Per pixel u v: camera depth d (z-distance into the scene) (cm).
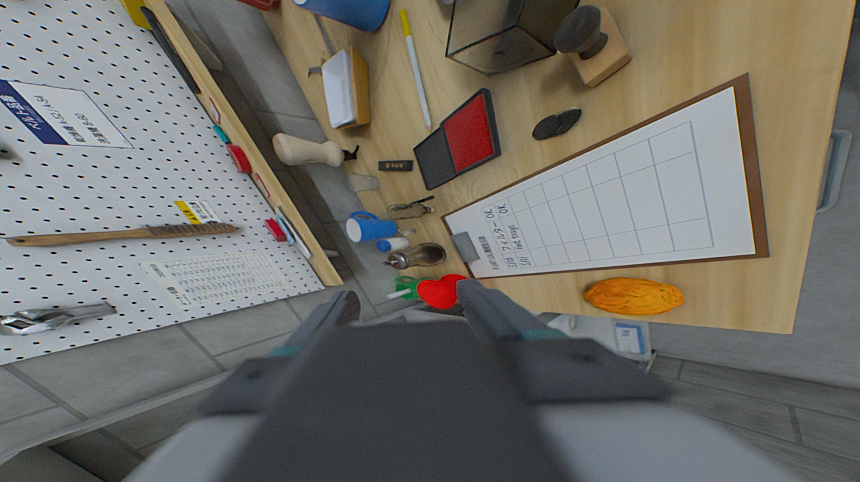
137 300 36.5
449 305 45.2
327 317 9.7
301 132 51.0
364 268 61.0
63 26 31.6
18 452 30.2
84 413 35.3
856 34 40.5
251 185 44.5
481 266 41.3
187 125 39.0
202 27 41.1
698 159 17.9
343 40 35.6
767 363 72.5
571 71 20.3
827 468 47.2
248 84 45.3
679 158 18.6
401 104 34.6
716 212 18.8
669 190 19.9
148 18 31.1
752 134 15.8
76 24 32.2
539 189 27.3
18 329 29.1
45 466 31.4
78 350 34.7
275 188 38.7
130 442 38.1
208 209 41.0
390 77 33.4
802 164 15.2
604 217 24.3
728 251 19.5
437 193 39.4
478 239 38.3
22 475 29.0
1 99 29.2
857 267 52.7
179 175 38.7
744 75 14.8
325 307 10.7
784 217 16.8
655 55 16.9
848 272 53.8
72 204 32.6
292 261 49.1
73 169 32.5
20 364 31.9
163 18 30.6
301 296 52.4
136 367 38.2
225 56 43.1
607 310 27.8
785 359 69.1
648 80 17.7
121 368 37.2
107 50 33.9
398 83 33.0
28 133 30.4
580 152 22.8
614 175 21.9
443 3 24.1
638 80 18.0
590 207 24.7
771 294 19.3
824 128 14.1
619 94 19.1
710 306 22.5
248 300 44.9
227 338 44.9
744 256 19.0
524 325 7.0
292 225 43.1
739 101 15.4
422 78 30.1
